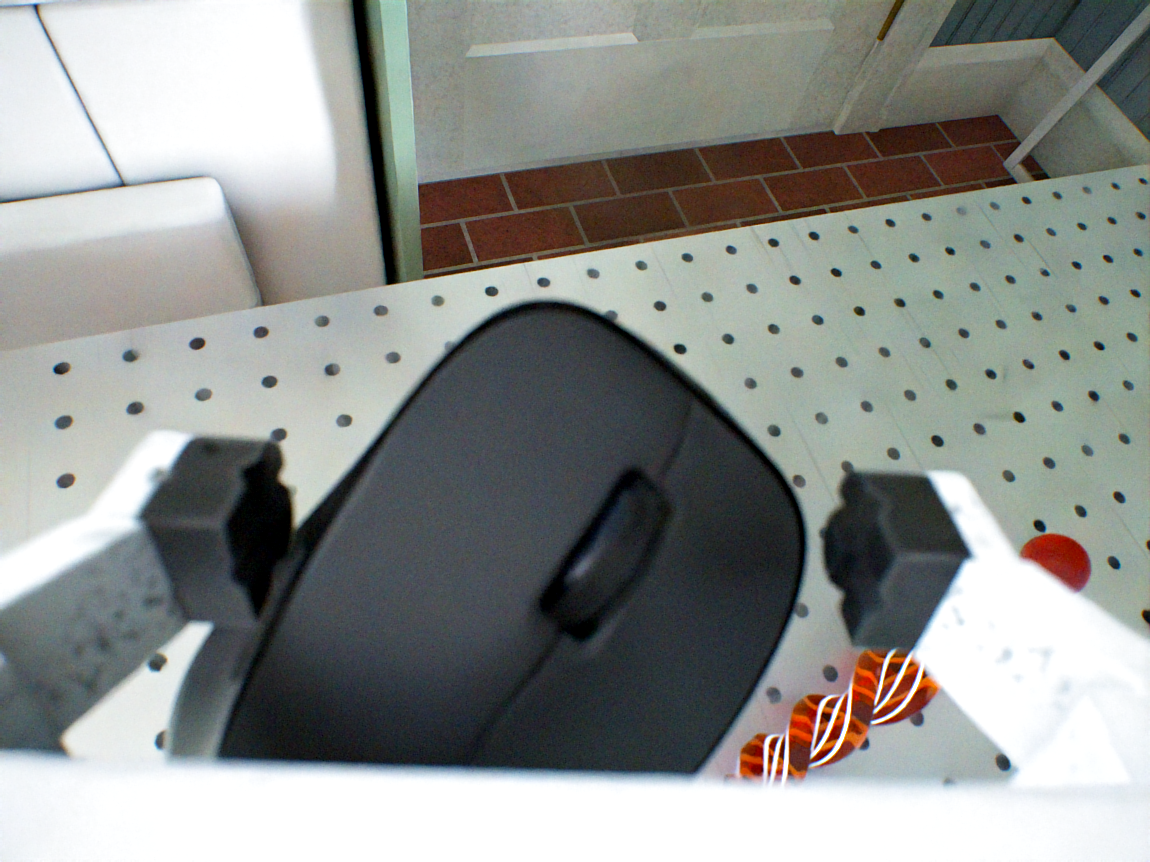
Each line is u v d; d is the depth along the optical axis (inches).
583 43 48.19
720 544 3.81
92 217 14.73
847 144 63.39
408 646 3.19
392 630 3.20
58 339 16.75
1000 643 3.18
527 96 50.23
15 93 13.14
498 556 3.32
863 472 3.68
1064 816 2.00
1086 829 1.97
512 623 3.26
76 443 10.71
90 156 14.70
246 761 3.17
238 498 3.22
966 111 67.09
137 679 9.37
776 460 12.46
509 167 55.62
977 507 3.51
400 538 3.28
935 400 13.63
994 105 67.72
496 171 55.21
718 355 13.33
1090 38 59.92
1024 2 57.97
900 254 15.35
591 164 57.17
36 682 2.84
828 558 4.01
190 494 3.19
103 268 15.48
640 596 3.48
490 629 3.24
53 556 2.83
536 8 45.07
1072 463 13.43
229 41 13.70
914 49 57.71
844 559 3.84
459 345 3.72
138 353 11.67
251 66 14.27
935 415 13.46
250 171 16.34
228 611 3.42
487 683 3.21
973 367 14.17
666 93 54.22
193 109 14.61
